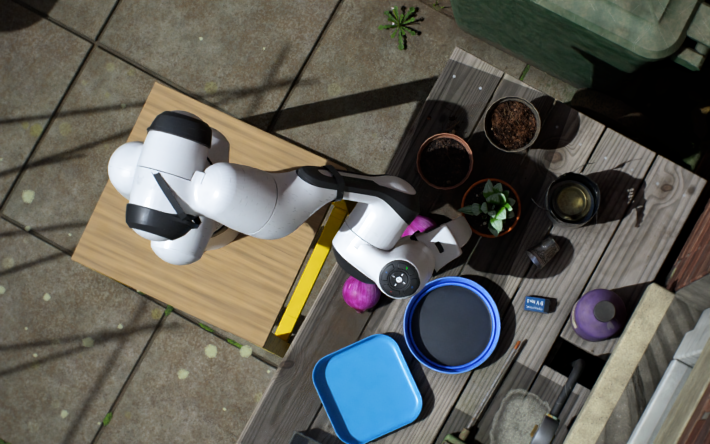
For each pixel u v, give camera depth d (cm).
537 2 390.7
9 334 482.5
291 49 487.8
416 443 393.4
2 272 484.0
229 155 418.5
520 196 397.8
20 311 483.0
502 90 399.9
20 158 486.5
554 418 382.9
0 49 489.3
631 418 363.3
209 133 350.5
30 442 479.9
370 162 484.7
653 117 484.2
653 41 388.1
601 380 364.1
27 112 487.6
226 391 480.0
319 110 486.2
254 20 488.7
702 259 343.3
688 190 397.2
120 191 357.7
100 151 486.3
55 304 483.0
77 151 486.4
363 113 485.9
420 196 398.2
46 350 482.0
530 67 486.1
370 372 394.7
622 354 364.5
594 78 455.7
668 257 421.8
